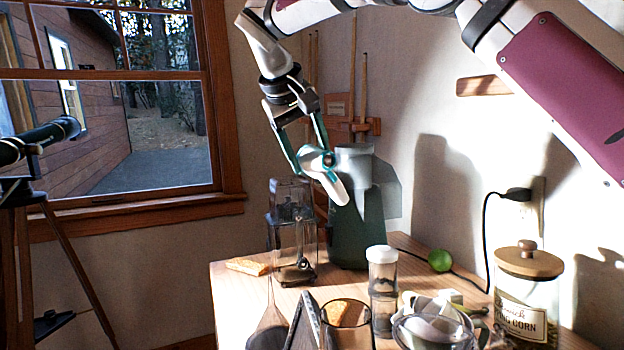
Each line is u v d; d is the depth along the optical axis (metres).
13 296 1.395
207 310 2.126
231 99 1.948
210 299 2.120
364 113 1.309
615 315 0.651
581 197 0.672
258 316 0.782
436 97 0.991
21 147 1.436
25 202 1.416
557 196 0.710
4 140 1.402
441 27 0.953
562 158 0.694
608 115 0.255
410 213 1.163
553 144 0.706
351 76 1.375
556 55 0.270
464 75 0.892
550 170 0.716
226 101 1.943
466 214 0.931
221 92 1.928
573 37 0.264
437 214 1.037
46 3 1.792
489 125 0.835
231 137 1.980
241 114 1.995
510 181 0.791
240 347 0.692
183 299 2.075
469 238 0.931
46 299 1.884
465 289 0.854
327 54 1.678
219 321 0.776
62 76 1.810
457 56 0.908
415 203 1.131
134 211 1.882
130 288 1.984
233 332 0.736
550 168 0.716
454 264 0.974
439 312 0.638
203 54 2.000
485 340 0.622
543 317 0.628
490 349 0.666
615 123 0.253
